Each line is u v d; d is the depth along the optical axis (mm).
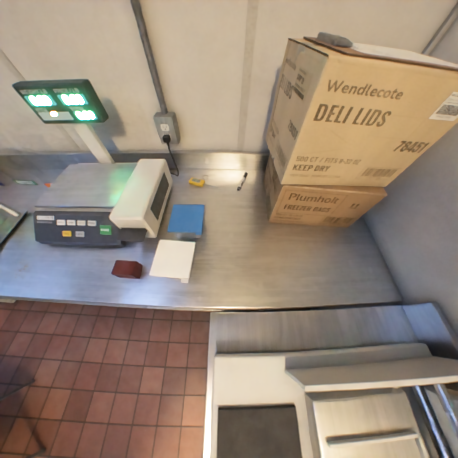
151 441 838
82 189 572
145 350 1090
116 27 409
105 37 424
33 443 792
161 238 611
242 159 792
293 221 646
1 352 1008
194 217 575
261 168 839
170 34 427
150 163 626
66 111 472
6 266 515
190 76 517
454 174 392
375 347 399
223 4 380
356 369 329
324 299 512
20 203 675
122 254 567
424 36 412
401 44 431
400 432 273
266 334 453
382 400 300
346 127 332
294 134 370
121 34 421
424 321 432
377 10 378
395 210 560
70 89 423
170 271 467
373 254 609
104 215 536
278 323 470
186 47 453
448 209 405
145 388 972
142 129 673
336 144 368
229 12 392
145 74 507
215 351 425
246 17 400
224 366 363
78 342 1083
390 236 578
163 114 598
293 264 576
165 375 1018
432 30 401
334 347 437
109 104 581
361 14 386
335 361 373
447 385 282
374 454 257
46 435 814
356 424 280
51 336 1088
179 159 787
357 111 303
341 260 590
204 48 456
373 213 658
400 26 400
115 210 492
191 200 720
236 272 553
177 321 1209
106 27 407
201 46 452
